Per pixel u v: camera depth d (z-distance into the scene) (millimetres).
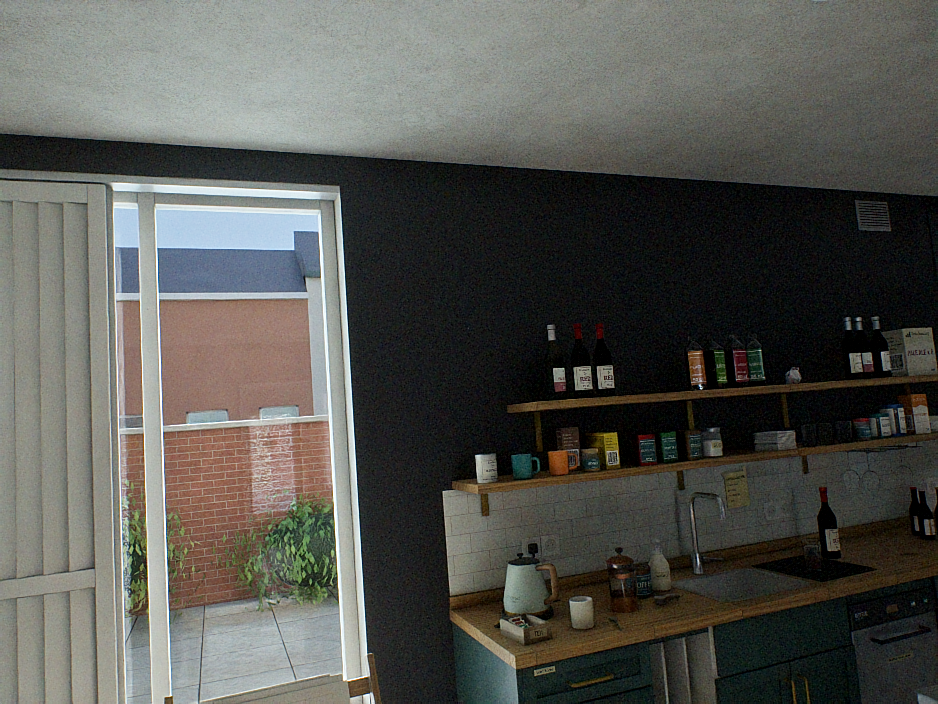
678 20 1910
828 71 2279
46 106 2114
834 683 2471
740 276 3308
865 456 3445
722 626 2323
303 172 2612
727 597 2795
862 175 3410
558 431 2747
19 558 2157
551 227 2968
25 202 2291
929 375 3274
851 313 3540
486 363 2784
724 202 3329
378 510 2558
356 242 2653
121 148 2394
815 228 3523
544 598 2383
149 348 2476
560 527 2804
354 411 2571
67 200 2329
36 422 2234
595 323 2988
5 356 2222
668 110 2490
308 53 1935
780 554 3076
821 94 2451
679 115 2540
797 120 2667
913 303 3714
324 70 2033
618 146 2796
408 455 2623
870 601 2578
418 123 2440
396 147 2636
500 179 2909
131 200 2516
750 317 3299
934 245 3825
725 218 3319
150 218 2531
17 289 2245
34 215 2304
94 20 1708
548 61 2080
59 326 2289
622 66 2144
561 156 2857
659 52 2076
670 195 3218
